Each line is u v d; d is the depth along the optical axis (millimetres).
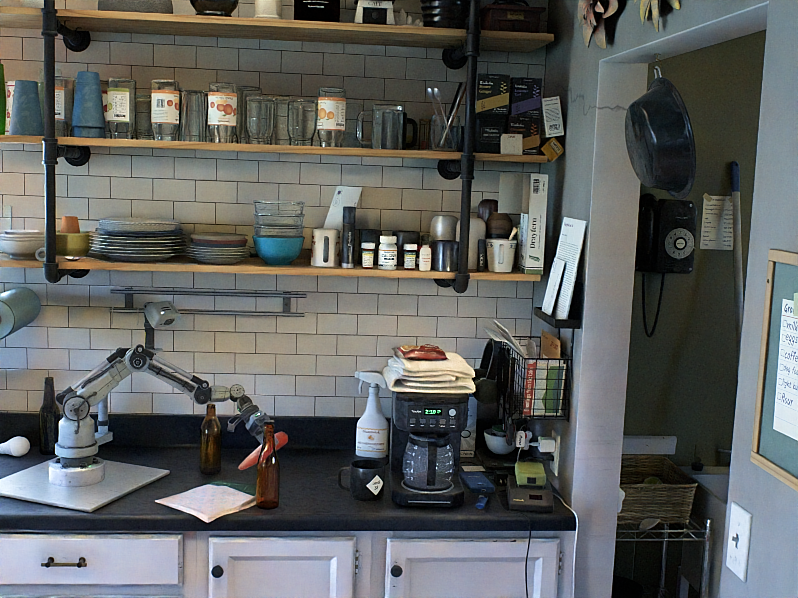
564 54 2804
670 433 3218
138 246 2716
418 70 2982
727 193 3129
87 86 2622
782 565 1486
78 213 2939
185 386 2699
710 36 1969
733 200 3090
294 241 2758
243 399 2750
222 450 3026
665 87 2241
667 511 2891
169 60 2906
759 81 3090
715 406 3221
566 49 2784
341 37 2808
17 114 2610
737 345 3041
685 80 3066
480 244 2802
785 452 1465
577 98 2662
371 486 2601
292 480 2764
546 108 2747
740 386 1644
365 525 2495
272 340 3048
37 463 2824
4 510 2438
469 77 2670
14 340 2970
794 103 1484
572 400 2642
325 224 2979
